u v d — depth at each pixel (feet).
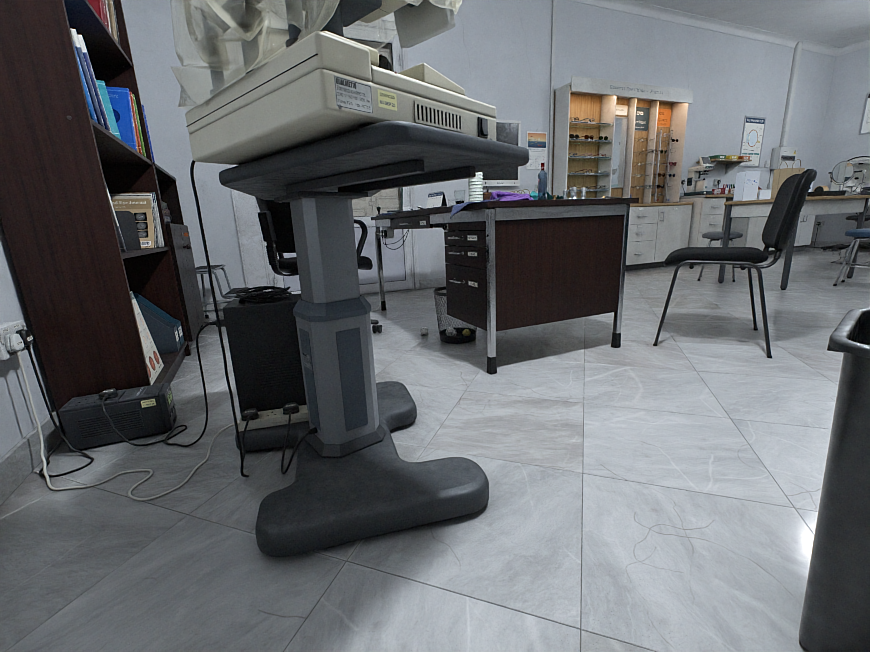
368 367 3.600
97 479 3.802
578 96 15.145
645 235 16.184
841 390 1.745
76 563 2.822
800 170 10.809
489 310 5.744
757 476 3.403
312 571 2.663
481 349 7.163
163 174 7.850
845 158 21.094
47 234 4.204
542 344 7.285
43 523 3.241
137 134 6.336
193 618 2.375
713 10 16.091
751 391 5.005
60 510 3.388
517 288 5.853
